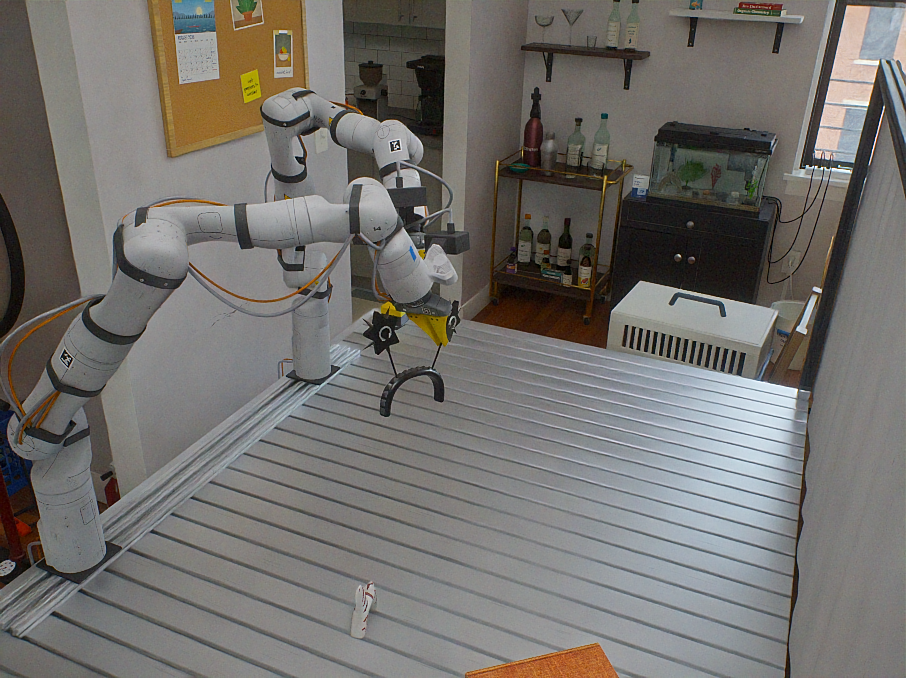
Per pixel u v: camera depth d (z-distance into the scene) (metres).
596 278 4.339
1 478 2.362
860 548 0.902
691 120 3.952
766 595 1.473
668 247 3.831
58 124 1.847
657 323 2.515
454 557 1.541
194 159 2.144
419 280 1.288
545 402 2.067
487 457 1.841
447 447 1.873
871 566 0.840
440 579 1.489
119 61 1.856
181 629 1.365
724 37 3.747
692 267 3.811
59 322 2.536
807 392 2.100
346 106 1.758
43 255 2.442
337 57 2.645
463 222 3.904
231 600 1.427
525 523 1.636
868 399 1.107
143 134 1.966
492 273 4.283
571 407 2.048
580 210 4.378
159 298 1.152
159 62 1.944
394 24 4.071
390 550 1.554
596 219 4.359
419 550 1.565
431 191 4.044
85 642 1.335
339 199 2.839
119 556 1.517
